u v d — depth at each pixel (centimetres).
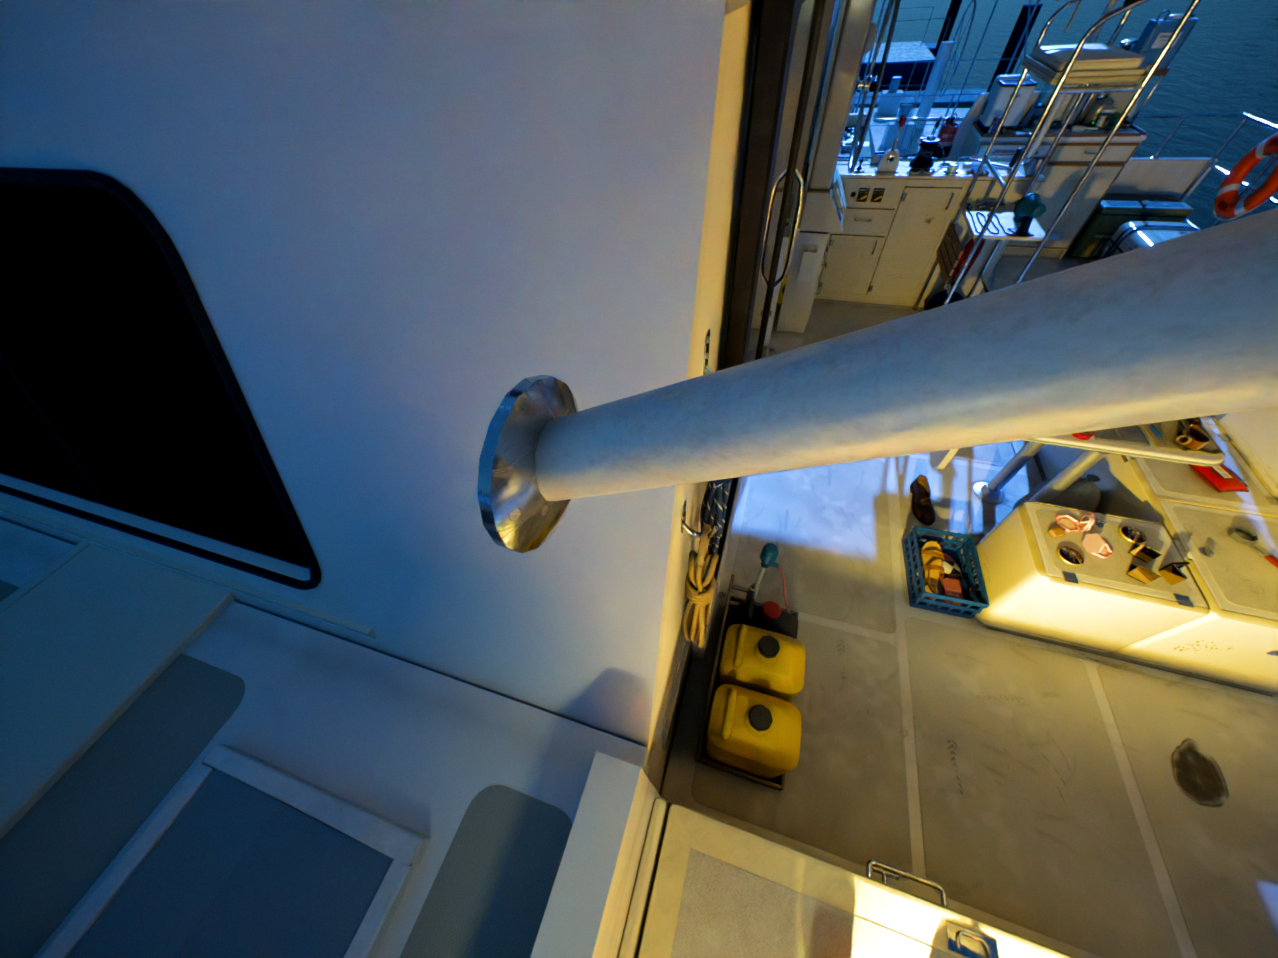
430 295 50.9
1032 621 172.2
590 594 67.7
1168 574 147.1
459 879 72.3
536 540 17.0
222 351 66.4
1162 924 127.0
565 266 44.4
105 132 53.9
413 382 58.0
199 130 49.8
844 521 223.9
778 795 152.0
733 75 39.2
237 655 100.2
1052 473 227.6
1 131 59.0
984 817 144.8
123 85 50.0
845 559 209.7
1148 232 331.9
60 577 115.3
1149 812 143.1
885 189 301.4
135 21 45.7
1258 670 154.3
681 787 155.4
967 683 171.2
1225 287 6.2
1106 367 7.0
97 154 55.9
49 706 93.6
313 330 59.0
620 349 46.9
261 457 75.1
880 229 319.0
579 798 78.5
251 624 105.0
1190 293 6.4
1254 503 165.1
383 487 70.6
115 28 46.8
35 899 74.3
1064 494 192.0
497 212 43.9
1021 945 82.8
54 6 47.5
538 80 37.5
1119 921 127.9
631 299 44.0
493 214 44.1
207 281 60.6
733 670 141.4
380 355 57.5
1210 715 159.5
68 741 88.7
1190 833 139.3
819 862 92.2
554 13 34.9
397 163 44.6
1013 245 390.4
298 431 70.4
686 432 11.3
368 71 41.3
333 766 84.3
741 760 134.6
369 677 94.9
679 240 40.1
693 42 33.3
